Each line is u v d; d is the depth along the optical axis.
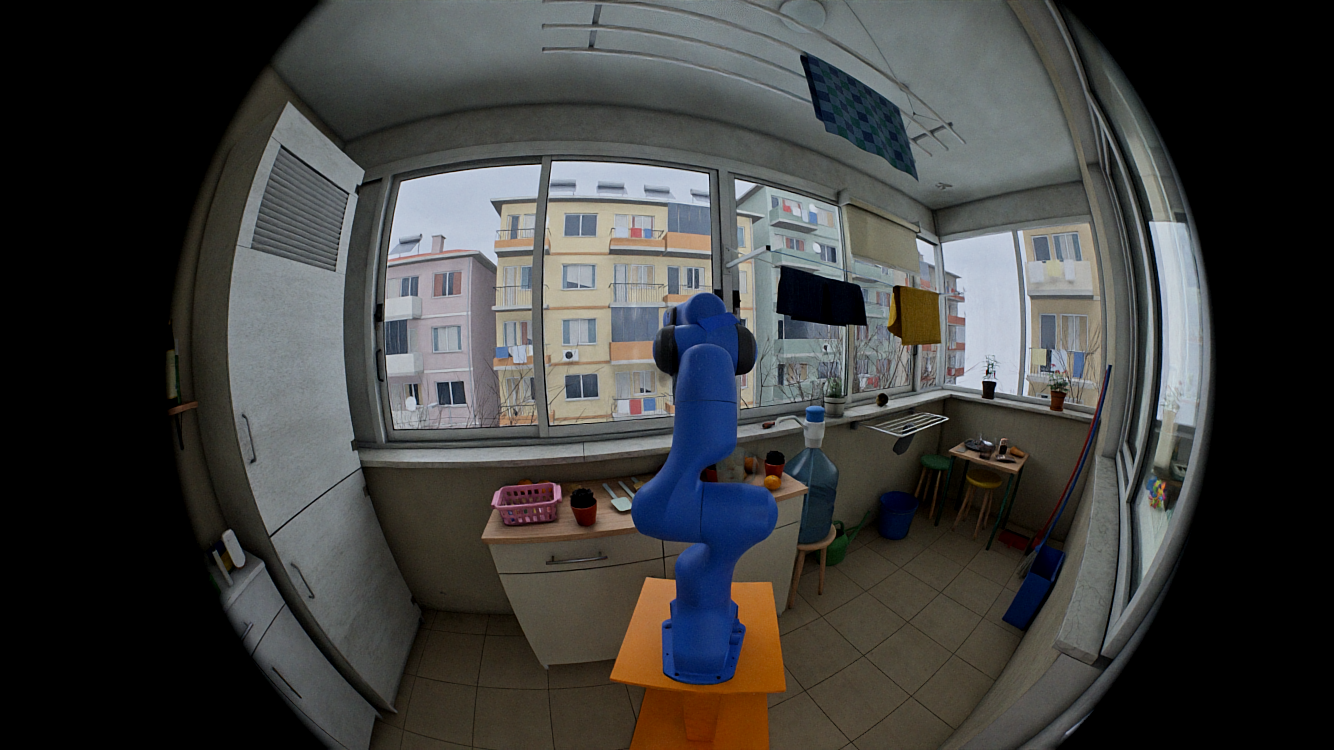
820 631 1.095
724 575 0.482
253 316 0.241
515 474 1.138
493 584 1.114
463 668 0.711
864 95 0.644
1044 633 0.251
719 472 1.178
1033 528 1.192
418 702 0.409
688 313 0.680
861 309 1.473
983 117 0.773
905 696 0.579
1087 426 0.896
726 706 0.739
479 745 0.356
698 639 0.450
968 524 1.603
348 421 0.749
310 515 0.416
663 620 0.578
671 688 0.389
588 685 0.820
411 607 0.811
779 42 0.546
